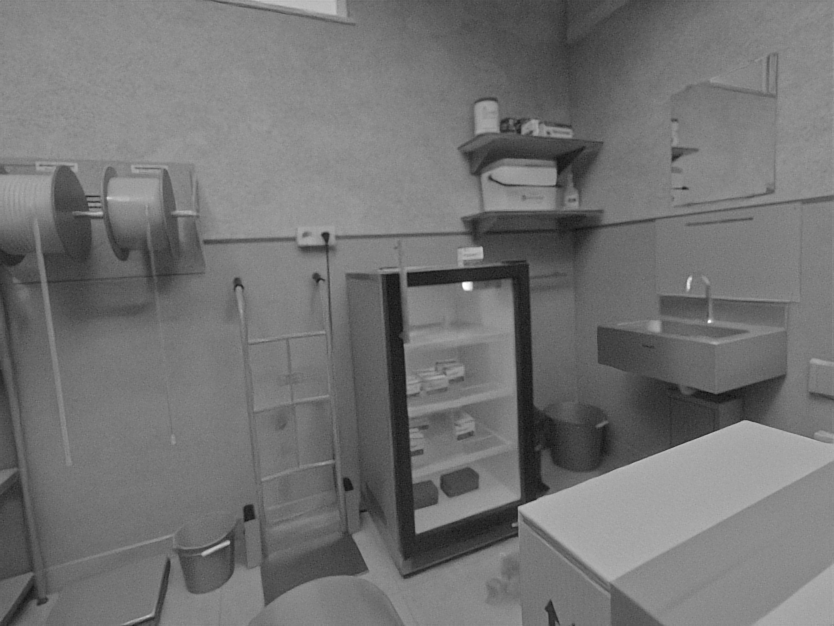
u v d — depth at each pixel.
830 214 1.395
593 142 2.156
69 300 1.536
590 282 2.382
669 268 1.929
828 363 1.423
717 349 1.369
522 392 1.638
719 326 1.648
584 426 2.144
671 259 1.917
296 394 1.885
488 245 2.244
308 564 1.627
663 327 1.861
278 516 1.878
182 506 1.726
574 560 0.239
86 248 1.435
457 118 2.125
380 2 1.931
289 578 1.559
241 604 1.461
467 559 1.614
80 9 1.498
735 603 0.197
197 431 1.732
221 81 1.691
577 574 0.237
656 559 0.228
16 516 1.512
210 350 1.733
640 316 2.100
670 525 0.256
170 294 1.664
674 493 0.289
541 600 0.269
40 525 1.541
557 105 2.372
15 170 1.451
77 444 1.571
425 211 2.085
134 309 1.618
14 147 1.449
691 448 0.351
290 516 1.784
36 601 1.530
